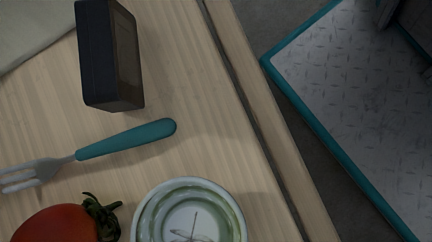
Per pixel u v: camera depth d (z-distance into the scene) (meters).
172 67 0.415
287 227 0.384
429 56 0.913
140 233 0.387
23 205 0.429
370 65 0.962
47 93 0.436
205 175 0.401
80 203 0.419
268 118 0.421
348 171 0.961
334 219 1.083
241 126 0.399
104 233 0.385
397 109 0.944
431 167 0.923
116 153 0.417
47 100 0.435
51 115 0.433
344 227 1.078
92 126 0.424
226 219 0.383
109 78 0.359
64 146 0.427
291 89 0.988
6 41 0.441
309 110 0.977
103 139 0.410
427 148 0.927
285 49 0.998
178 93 0.412
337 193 1.087
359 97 0.960
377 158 0.942
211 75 0.408
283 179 0.414
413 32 0.900
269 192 0.389
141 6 0.426
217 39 1.177
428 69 0.861
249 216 0.390
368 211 1.071
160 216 0.394
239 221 0.369
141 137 0.403
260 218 0.388
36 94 0.437
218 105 0.404
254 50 1.156
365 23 0.972
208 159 0.401
